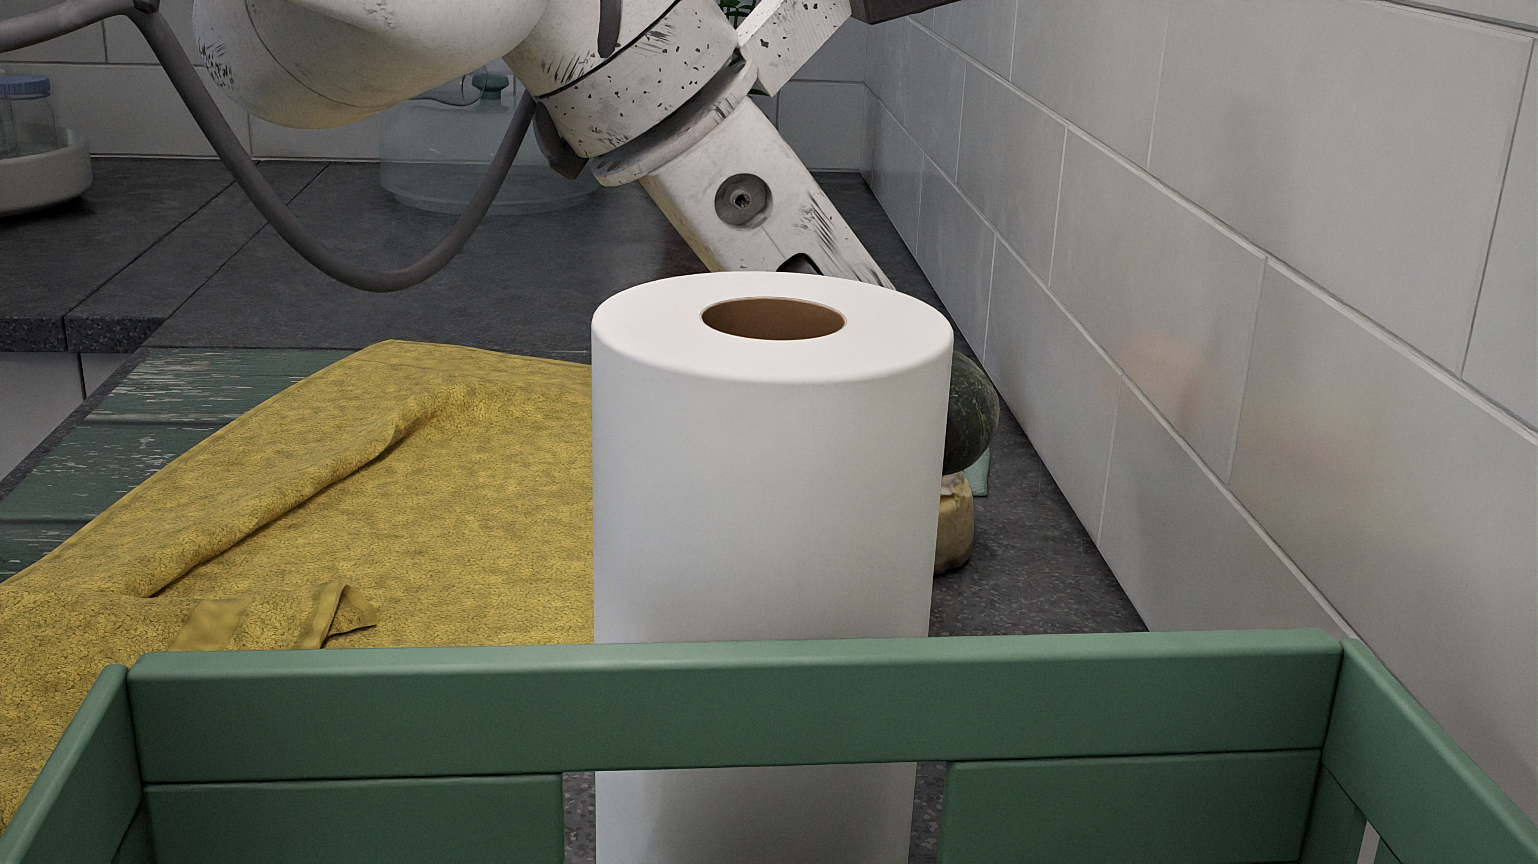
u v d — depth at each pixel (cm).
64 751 29.7
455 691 33.6
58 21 34.0
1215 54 62.9
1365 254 49.4
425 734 33.9
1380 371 48.4
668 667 33.9
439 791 34.5
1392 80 47.7
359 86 44.6
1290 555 55.1
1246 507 59.3
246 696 33.0
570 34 50.1
